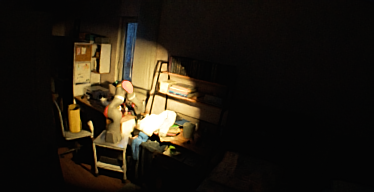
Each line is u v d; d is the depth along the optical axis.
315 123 1.876
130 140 2.244
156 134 2.303
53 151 1.161
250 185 1.633
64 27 4.369
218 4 2.287
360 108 1.585
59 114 2.197
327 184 1.670
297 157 1.827
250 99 2.245
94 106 2.906
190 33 2.540
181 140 2.278
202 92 2.562
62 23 4.283
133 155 2.169
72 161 2.477
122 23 3.293
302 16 1.812
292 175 1.868
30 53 0.923
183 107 2.744
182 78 2.655
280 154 1.917
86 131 2.617
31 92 0.976
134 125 2.821
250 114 2.059
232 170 1.810
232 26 2.240
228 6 2.227
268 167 1.835
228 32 2.277
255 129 2.041
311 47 1.813
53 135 1.151
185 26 2.565
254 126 2.044
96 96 3.208
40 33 0.944
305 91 1.906
